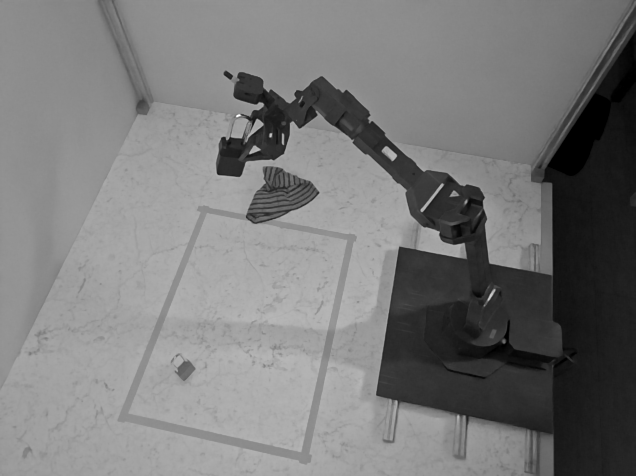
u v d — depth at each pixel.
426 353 1.188
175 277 1.306
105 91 1.367
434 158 1.488
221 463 1.100
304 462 1.101
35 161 1.144
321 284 1.298
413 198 0.902
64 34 1.160
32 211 1.166
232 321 1.251
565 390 1.956
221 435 1.126
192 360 1.205
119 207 1.406
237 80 0.891
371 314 1.261
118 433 1.128
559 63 1.171
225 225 1.380
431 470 1.094
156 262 1.327
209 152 1.496
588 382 1.971
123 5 1.294
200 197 1.422
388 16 1.161
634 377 1.980
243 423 1.139
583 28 1.086
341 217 1.392
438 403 1.134
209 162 1.479
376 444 1.119
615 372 1.989
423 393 1.145
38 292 1.244
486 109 1.335
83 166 1.332
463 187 0.918
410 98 1.358
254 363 1.202
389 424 1.122
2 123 1.024
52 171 1.210
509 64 1.202
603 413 1.916
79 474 1.089
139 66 1.460
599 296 2.139
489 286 1.032
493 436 1.127
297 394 1.169
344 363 1.203
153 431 1.130
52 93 1.157
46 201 1.209
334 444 1.118
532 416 1.122
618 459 1.841
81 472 1.091
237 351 1.216
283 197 1.398
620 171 2.444
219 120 1.554
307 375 1.189
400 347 1.194
